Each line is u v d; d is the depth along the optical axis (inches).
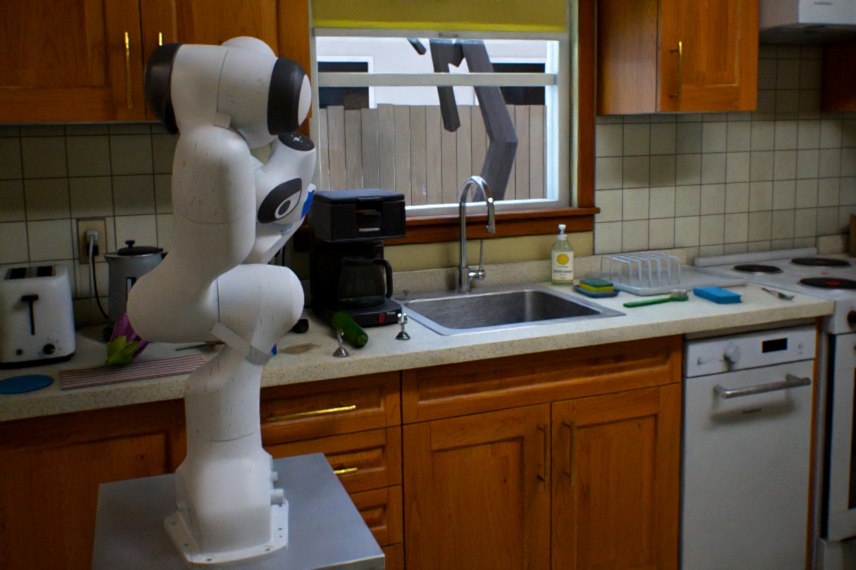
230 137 40.35
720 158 111.67
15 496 63.99
